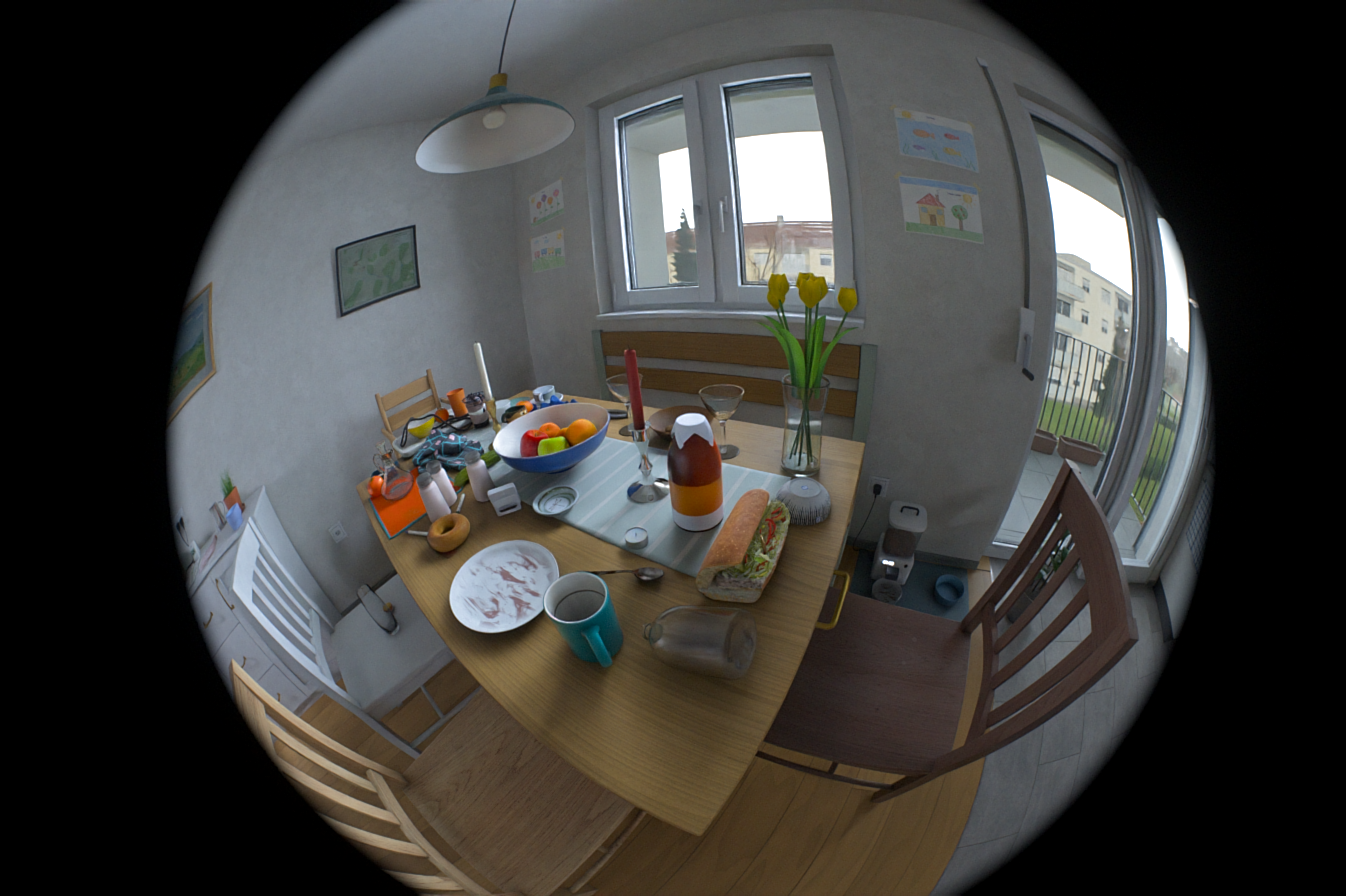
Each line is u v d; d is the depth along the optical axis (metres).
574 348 1.835
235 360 0.376
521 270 1.789
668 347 1.510
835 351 1.167
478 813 0.263
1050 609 0.802
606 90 1.024
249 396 0.501
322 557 0.925
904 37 0.367
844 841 0.382
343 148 0.492
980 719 0.292
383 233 0.967
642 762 0.256
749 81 0.858
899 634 0.621
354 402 1.092
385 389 1.244
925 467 1.177
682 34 0.728
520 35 0.498
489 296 1.678
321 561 0.915
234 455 0.425
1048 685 0.186
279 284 0.528
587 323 1.713
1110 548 0.173
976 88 0.364
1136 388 0.470
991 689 0.332
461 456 0.891
